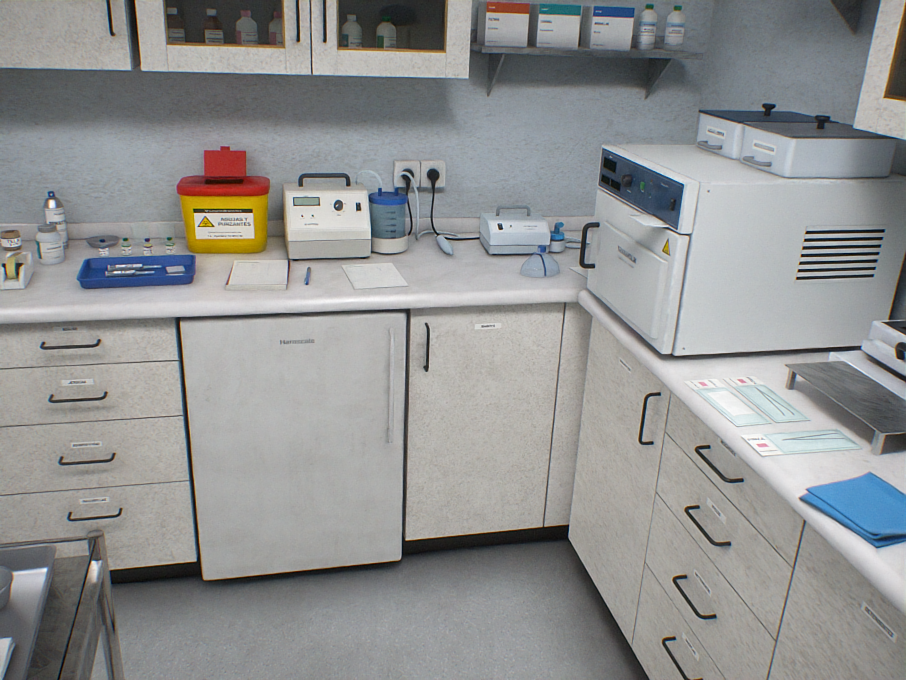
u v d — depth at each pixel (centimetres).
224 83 245.5
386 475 238.4
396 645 224.0
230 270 230.0
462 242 266.3
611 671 218.5
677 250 172.6
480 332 229.8
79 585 119.2
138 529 229.6
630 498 209.1
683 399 171.5
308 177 244.6
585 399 236.1
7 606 114.5
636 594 208.1
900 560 119.6
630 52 248.1
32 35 202.9
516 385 238.7
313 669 214.8
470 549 264.5
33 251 238.6
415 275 232.7
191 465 233.1
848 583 130.2
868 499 132.0
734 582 162.9
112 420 216.3
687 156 196.4
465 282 228.8
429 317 224.7
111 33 203.4
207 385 216.3
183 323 208.9
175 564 244.4
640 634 206.8
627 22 249.6
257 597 239.4
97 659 215.0
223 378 216.5
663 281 178.2
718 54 267.3
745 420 157.5
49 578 114.8
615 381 214.9
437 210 274.4
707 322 180.6
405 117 260.8
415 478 243.1
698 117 281.3
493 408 239.9
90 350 207.9
